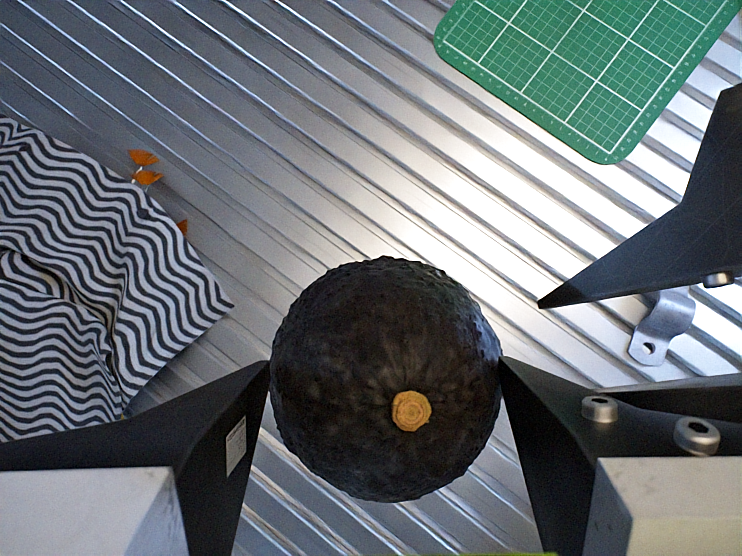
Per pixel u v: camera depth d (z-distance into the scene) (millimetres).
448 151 479
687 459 74
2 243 447
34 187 469
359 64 506
